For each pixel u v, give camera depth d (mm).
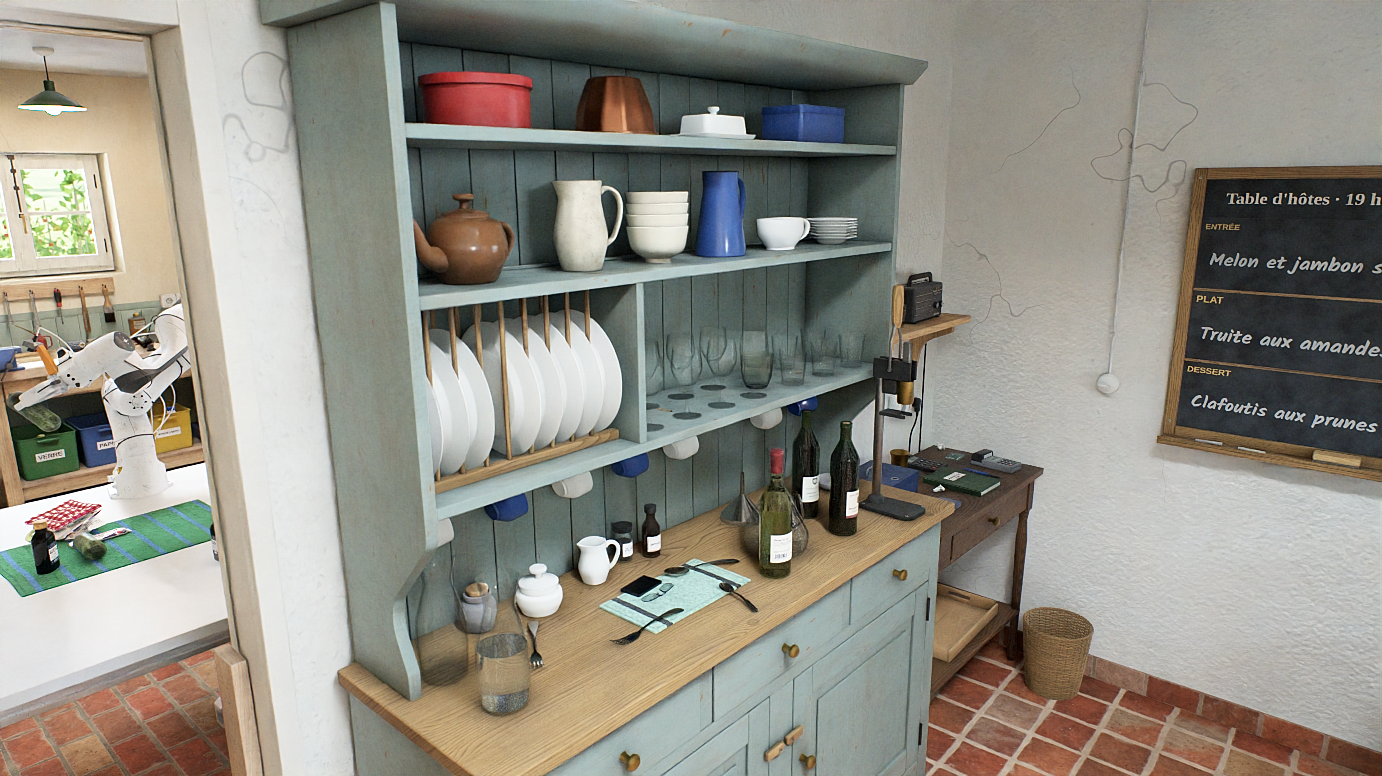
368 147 1279
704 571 2006
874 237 2388
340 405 1495
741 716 1836
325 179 1386
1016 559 3216
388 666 1553
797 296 2549
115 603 2120
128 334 5355
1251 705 2856
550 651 1678
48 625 2017
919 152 3051
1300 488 2652
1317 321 2526
